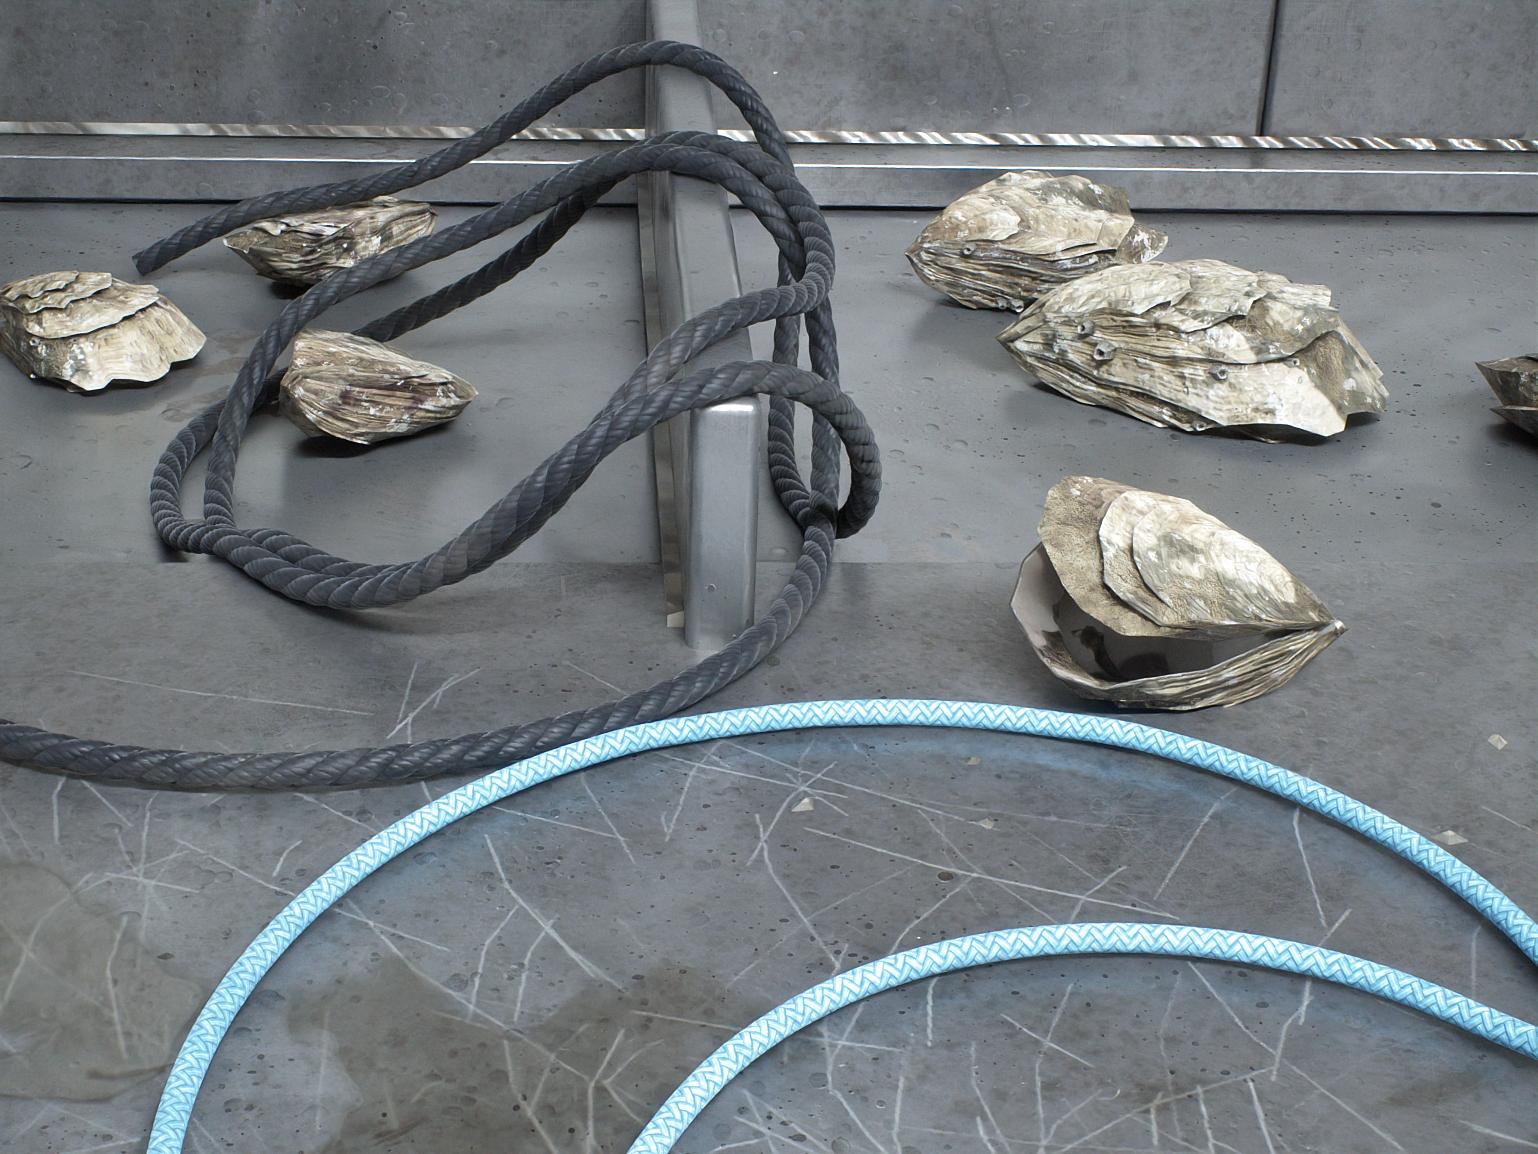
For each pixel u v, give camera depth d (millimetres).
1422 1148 406
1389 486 656
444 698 517
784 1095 412
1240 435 680
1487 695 532
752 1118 407
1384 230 822
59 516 616
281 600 550
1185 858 476
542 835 475
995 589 565
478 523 509
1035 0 814
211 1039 412
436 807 471
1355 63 831
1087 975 443
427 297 689
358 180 741
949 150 826
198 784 480
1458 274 789
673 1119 398
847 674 531
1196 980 443
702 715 504
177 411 671
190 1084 401
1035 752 506
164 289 744
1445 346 739
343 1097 408
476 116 820
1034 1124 408
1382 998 440
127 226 787
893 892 463
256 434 660
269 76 810
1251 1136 407
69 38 800
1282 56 828
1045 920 457
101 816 476
